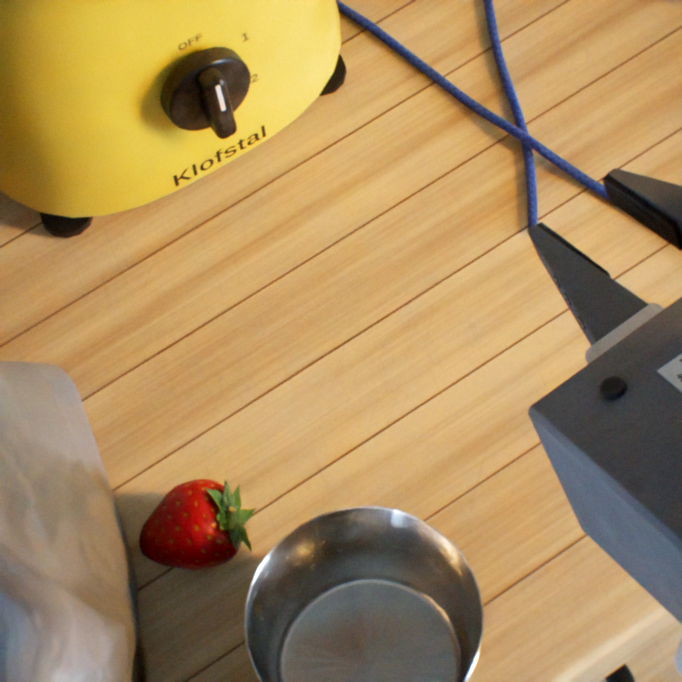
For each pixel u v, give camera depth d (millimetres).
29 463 708
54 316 775
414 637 705
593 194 788
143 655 709
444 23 831
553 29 826
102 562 696
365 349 761
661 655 1144
